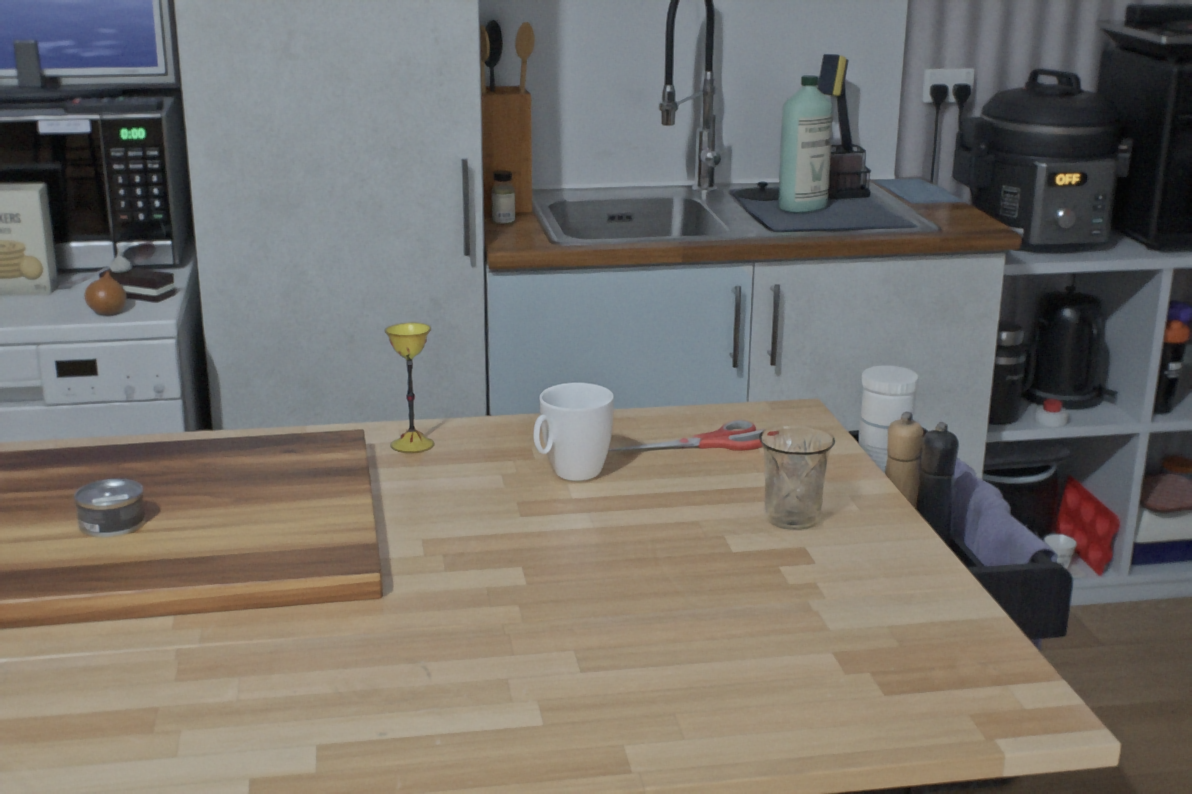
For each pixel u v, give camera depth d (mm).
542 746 1240
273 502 1617
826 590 1503
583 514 1666
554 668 1357
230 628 1422
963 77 3293
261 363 2749
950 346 2971
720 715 1286
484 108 2930
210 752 1229
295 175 2640
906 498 1794
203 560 1488
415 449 1829
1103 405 3344
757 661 1371
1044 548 1646
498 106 2934
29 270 2631
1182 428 3264
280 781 1191
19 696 1307
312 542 1527
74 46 2790
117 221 2747
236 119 2590
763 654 1383
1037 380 3344
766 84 3223
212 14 2524
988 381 3012
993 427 3215
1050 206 3059
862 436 1868
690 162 3256
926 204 3111
